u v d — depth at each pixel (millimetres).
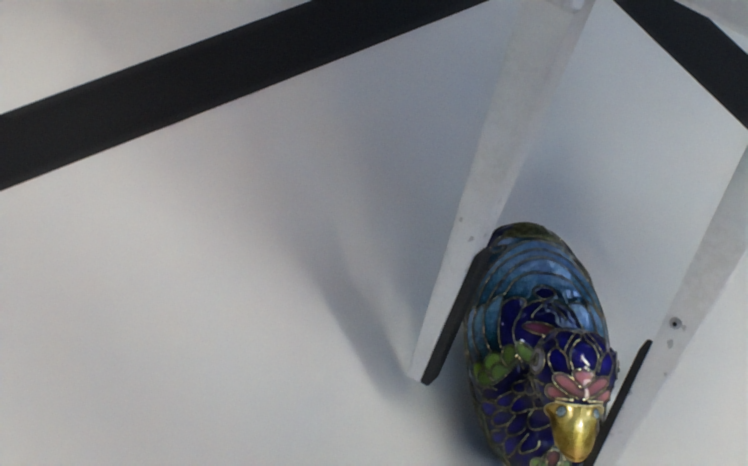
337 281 439
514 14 517
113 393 404
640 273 461
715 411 436
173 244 436
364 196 459
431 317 404
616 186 480
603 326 420
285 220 448
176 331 419
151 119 460
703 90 512
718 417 435
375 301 437
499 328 411
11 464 387
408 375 410
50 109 455
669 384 439
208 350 417
